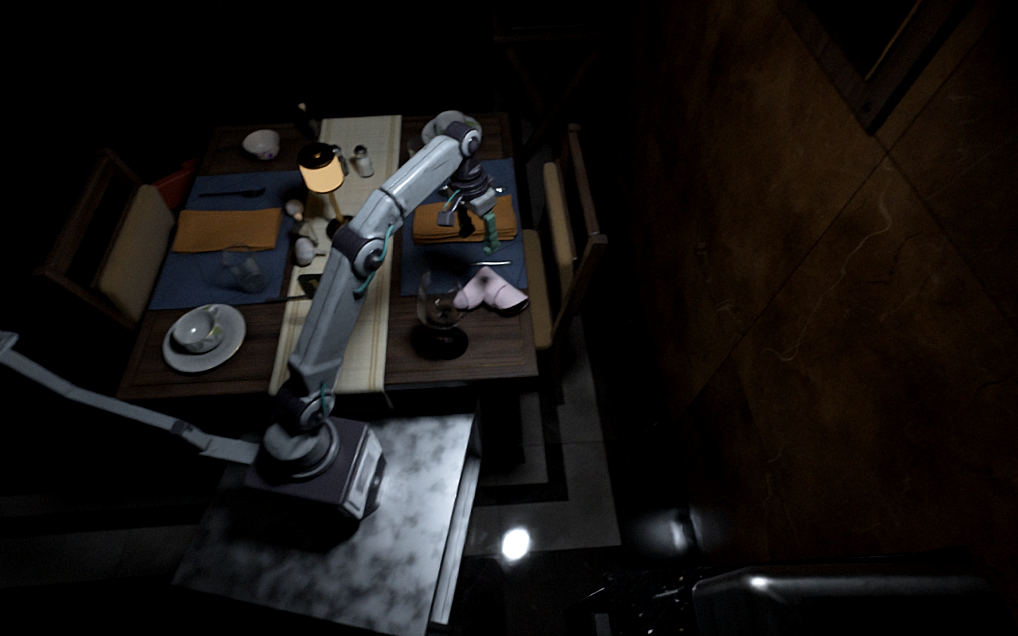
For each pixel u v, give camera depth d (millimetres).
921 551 721
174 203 1695
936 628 515
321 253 1227
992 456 613
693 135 1393
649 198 1787
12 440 1791
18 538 1617
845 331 845
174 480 1706
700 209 1377
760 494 1145
